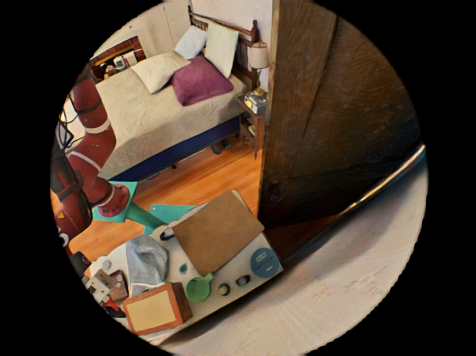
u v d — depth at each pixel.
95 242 1.490
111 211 0.809
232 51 1.389
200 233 0.731
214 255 0.681
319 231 1.434
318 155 0.556
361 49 0.259
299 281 0.440
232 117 1.676
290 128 0.416
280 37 0.234
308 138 0.478
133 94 1.583
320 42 0.246
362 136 0.503
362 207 0.971
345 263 0.316
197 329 0.660
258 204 0.888
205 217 0.766
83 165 0.555
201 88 1.418
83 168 0.556
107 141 0.630
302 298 0.299
